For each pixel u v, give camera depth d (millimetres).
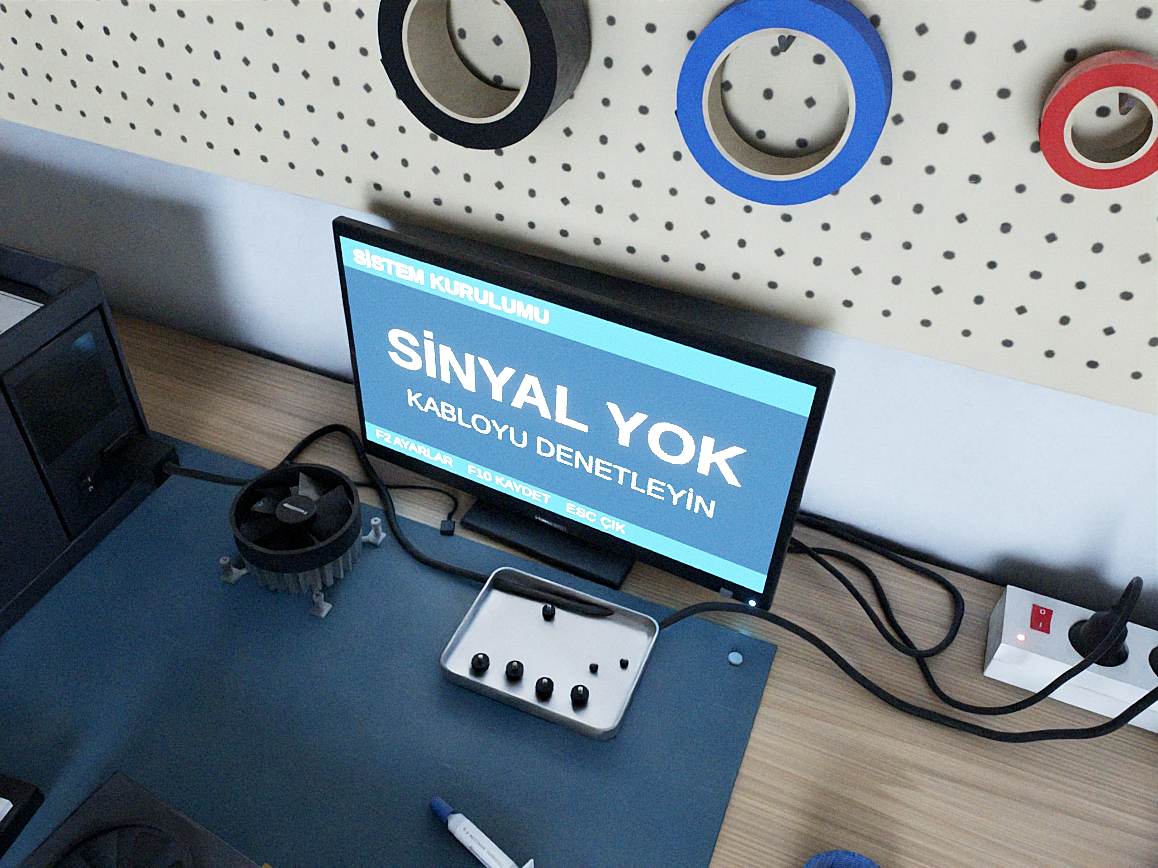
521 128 581
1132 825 620
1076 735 631
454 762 631
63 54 771
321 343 915
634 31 585
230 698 659
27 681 662
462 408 734
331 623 707
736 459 641
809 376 577
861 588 755
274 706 656
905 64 538
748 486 651
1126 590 647
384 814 603
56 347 659
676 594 743
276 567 688
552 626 708
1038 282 584
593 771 630
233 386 903
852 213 602
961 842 607
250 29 689
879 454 747
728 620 727
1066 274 574
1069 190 545
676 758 639
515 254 764
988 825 616
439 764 629
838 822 614
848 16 493
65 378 673
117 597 717
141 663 676
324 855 583
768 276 651
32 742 629
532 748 640
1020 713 678
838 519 803
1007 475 715
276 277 883
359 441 840
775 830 608
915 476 747
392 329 717
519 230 706
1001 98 530
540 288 631
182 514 780
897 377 700
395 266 677
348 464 833
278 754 630
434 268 661
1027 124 533
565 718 641
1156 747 662
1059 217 556
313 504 717
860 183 588
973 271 595
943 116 547
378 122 696
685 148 618
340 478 738
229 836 589
